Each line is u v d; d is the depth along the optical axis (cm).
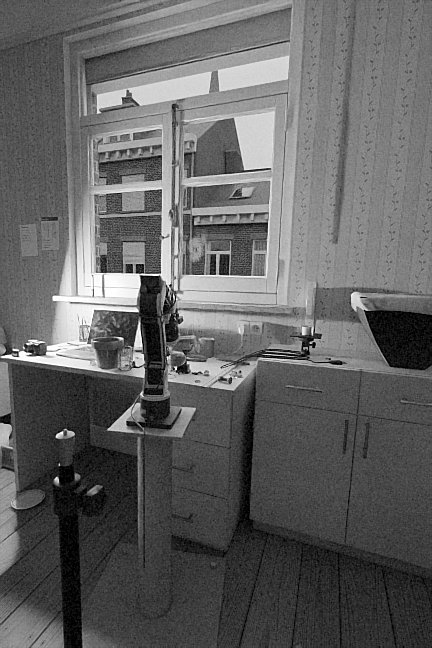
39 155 212.6
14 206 225.2
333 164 154.5
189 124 183.4
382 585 126.2
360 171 151.0
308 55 152.4
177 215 190.3
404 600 120.4
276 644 104.6
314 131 155.5
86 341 205.6
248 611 114.9
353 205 153.7
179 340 125.2
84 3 183.6
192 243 191.5
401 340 121.3
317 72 152.0
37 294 228.0
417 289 149.0
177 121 183.3
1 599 116.7
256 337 177.8
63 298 205.2
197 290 197.1
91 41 195.2
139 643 102.7
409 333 118.8
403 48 139.8
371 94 145.8
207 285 189.3
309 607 116.8
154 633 105.7
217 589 121.4
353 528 132.6
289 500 140.5
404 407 120.6
